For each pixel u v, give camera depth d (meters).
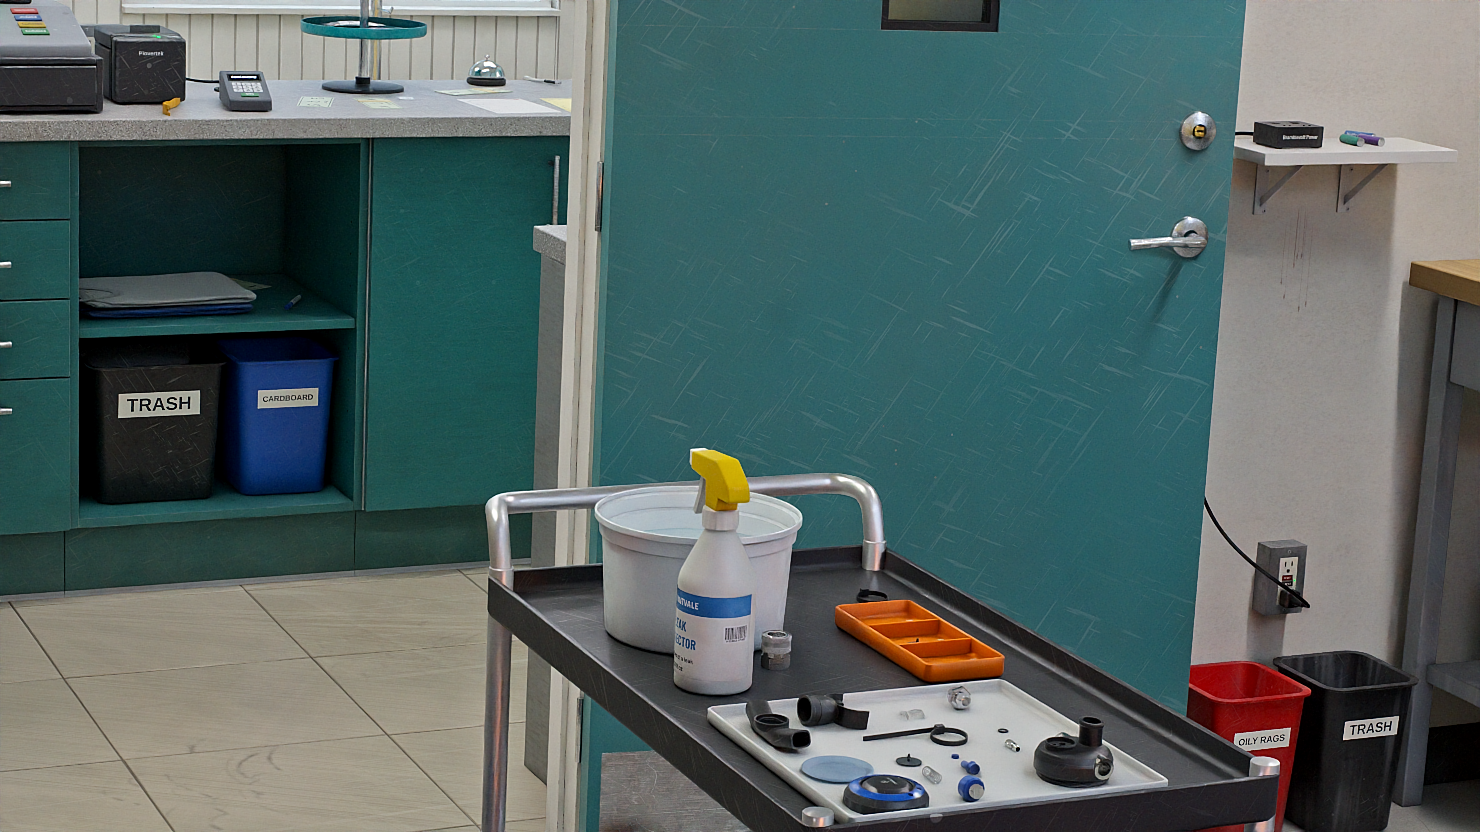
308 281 6.262
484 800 3.057
